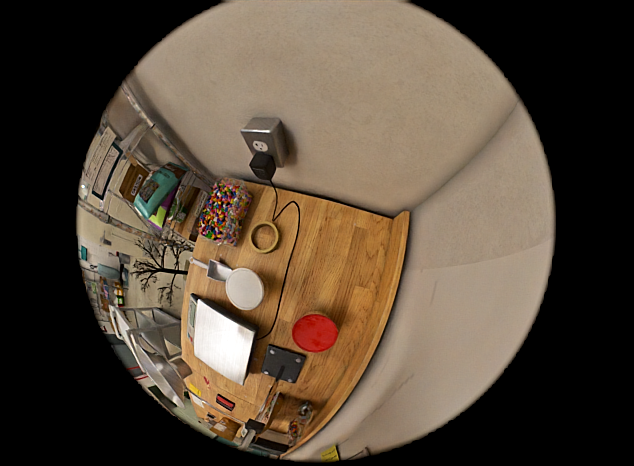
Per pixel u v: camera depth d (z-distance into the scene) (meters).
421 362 0.144
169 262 1.310
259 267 0.449
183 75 0.118
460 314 0.128
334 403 0.242
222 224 0.427
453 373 0.066
